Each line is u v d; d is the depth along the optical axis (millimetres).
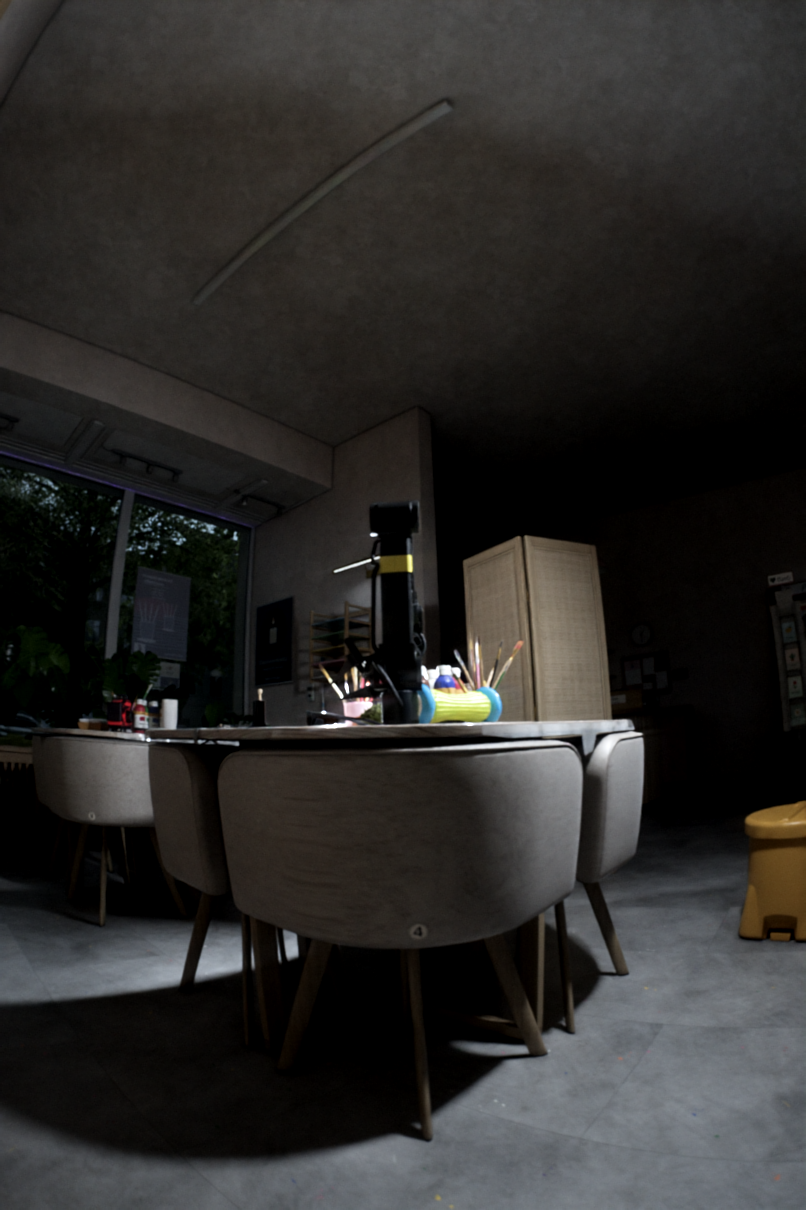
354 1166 546
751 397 4278
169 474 4637
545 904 872
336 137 2047
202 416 4125
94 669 3867
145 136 1803
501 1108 713
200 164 2077
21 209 1982
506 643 2721
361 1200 461
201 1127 599
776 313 3152
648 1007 1042
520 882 812
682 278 2996
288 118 1889
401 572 967
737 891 1807
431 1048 969
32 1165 354
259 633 5516
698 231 2560
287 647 5186
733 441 5087
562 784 930
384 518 975
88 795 1689
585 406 4664
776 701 5383
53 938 1348
